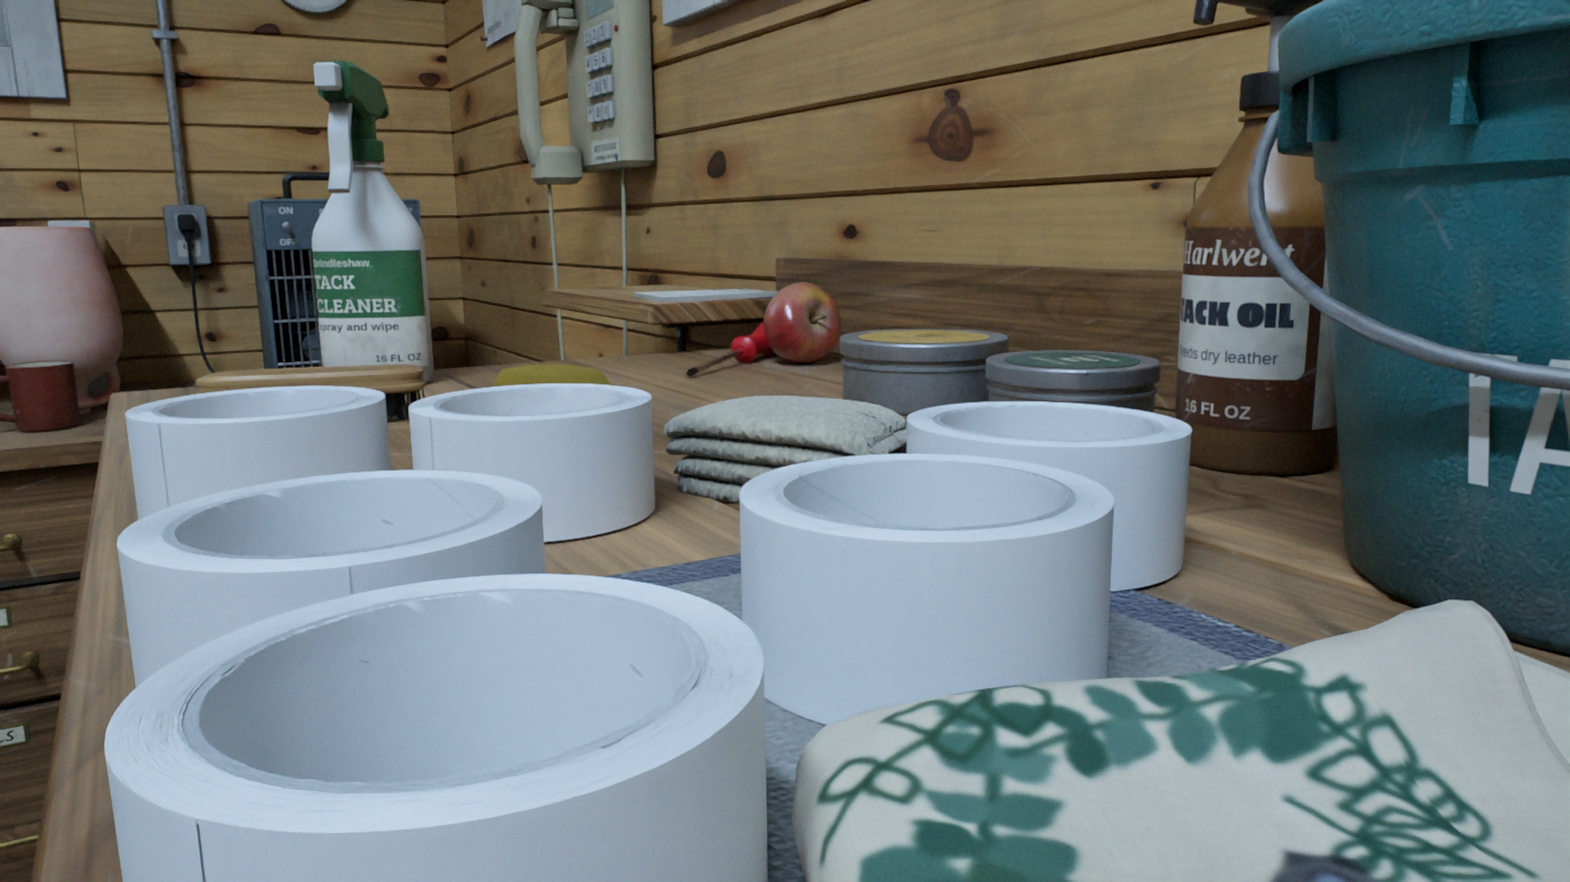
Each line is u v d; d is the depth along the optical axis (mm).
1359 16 307
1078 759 198
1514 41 277
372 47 2201
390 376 699
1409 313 325
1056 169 814
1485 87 286
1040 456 355
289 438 433
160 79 2031
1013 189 859
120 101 2005
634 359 1040
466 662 220
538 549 284
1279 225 508
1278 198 510
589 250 1672
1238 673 220
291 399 509
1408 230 319
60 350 1620
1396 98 311
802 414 483
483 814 136
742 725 165
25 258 1595
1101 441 362
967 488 336
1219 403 535
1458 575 327
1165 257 736
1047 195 824
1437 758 204
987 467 331
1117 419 422
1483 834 187
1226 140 685
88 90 1979
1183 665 303
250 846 134
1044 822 182
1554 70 271
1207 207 532
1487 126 288
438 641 217
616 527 446
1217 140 691
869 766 195
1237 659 306
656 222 1447
